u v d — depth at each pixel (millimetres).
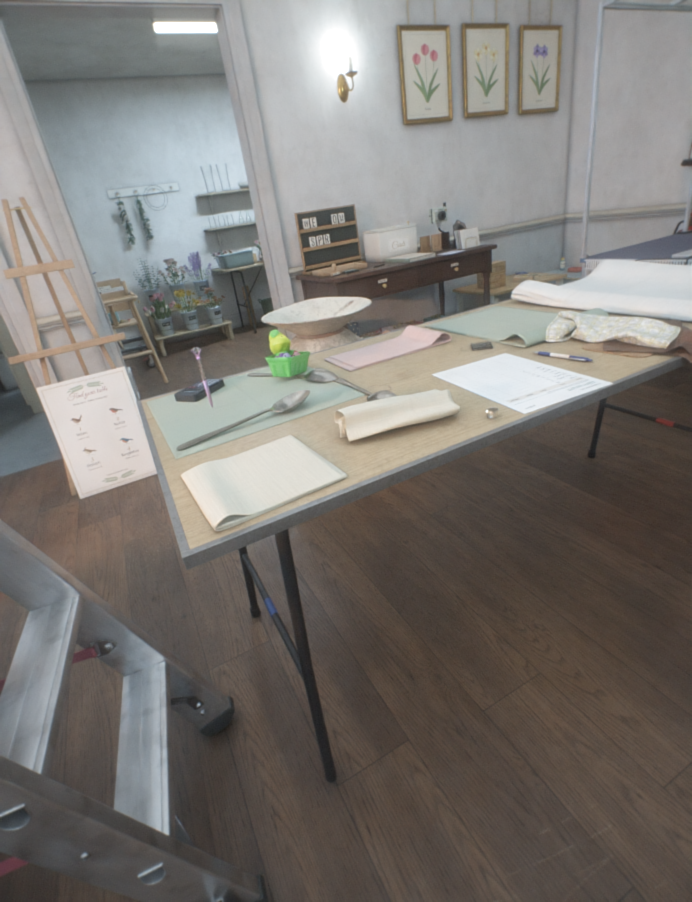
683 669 1145
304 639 888
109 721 1245
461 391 947
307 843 937
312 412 960
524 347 1137
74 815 602
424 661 1270
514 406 842
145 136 5037
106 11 2350
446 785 994
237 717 1202
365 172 3149
